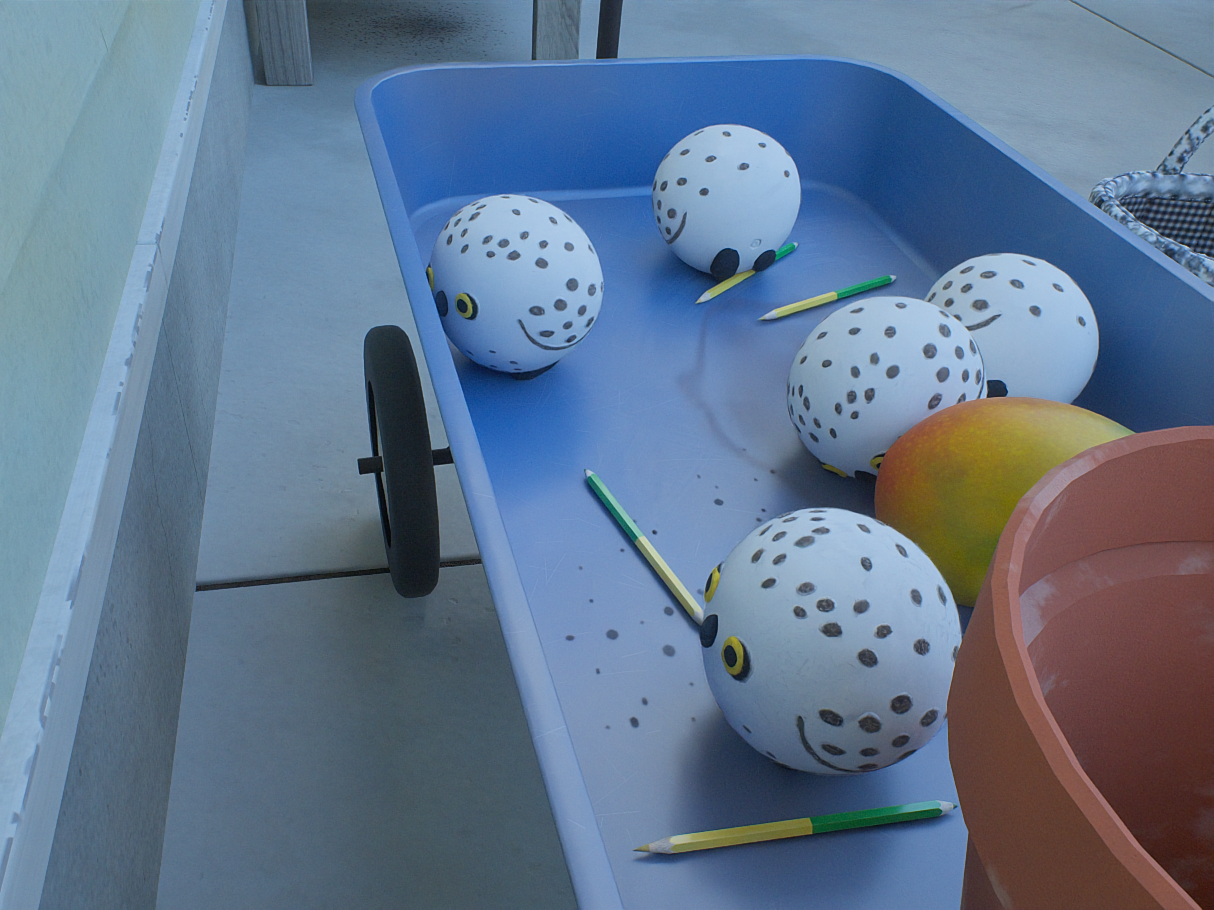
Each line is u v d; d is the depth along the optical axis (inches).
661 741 16.89
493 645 30.86
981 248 28.29
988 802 9.10
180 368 32.39
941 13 87.20
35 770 16.08
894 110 31.88
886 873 15.35
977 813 9.31
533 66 30.39
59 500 20.20
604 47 32.83
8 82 19.78
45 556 19.11
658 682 17.82
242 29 60.14
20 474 18.58
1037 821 8.32
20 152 19.80
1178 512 12.29
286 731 28.07
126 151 29.22
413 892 24.80
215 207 43.03
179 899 24.31
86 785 19.63
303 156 56.76
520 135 31.23
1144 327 23.38
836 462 21.32
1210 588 12.55
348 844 25.65
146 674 24.95
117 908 21.07
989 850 9.12
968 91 72.33
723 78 32.13
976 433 18.24
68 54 23.78
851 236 31.66
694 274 29.15
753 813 15.97
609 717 17.19
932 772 16.77
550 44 66.33
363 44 71.62
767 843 15.59
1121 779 13.83
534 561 19.90
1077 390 22.86
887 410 20.06
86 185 25.08
